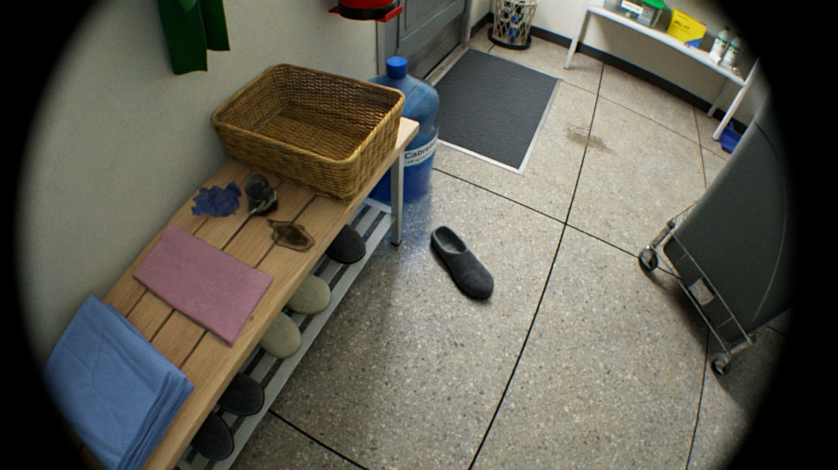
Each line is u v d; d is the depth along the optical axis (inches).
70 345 18.62
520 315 43.09
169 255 25.57
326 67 40.09
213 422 27.92
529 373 39.10
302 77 32.26
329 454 33.80
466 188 53.99
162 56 21.21
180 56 20.93
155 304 23.47
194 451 32.47
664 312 43.16
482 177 55.35
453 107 64.70
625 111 68.60
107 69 17.62
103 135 19.55
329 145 32.30
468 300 44.10
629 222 51.62
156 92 22.23
